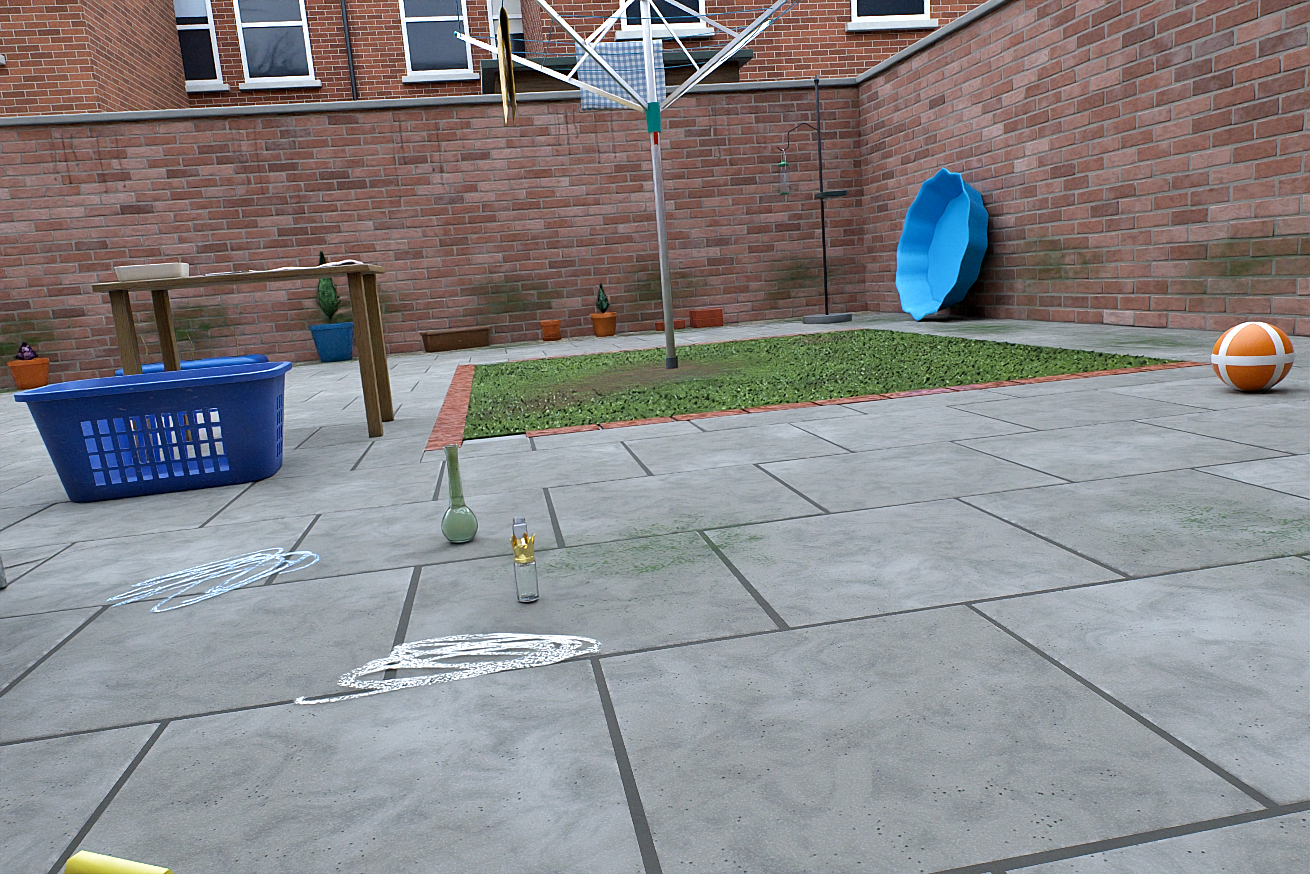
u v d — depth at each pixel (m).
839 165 7.258
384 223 6.736
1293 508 1.386
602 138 6.910
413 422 3.086
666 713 0.900
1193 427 2.019
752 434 2.361
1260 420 2.035
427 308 6.884
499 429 2.779
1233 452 1.767
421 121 6.671
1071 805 0.702
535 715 0.916
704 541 1.461
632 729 0.874
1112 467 1.728
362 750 0.874
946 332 4.896
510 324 7.010
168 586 1.453
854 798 0.734
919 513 1.520
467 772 0.819
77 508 2.119
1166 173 4.075
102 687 1.074
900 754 0.792
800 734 0.839
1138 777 0.731
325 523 1.779
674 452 2.211
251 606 1.323
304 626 1.223
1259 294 3.654
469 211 6.827
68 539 1.823
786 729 0.850
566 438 2.531
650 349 5.330
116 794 0.833
